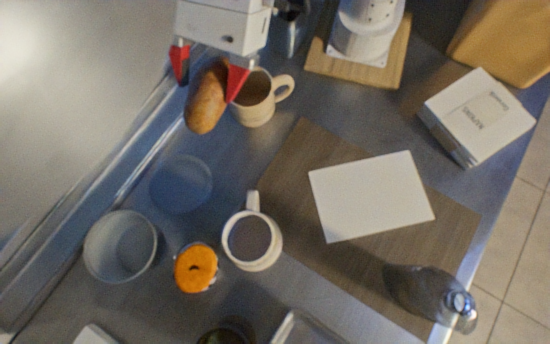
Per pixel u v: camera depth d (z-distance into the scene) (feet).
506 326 4.242
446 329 1.620
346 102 2.044
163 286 1.708
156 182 1.895
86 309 1.678
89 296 1.698
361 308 1.658
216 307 1.671
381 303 1.656
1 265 1.654
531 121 1.819
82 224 1.747
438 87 2.068
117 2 0.236
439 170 1.889
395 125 1.987
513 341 4.184
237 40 0.911
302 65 2.139
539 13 1.611
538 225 4.656
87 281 1.723
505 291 4.380
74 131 0.238
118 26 0.241
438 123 1.855
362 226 1.779
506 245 4.574
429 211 1.799
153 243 1.782
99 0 0.219
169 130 1.919
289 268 1.727
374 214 1.799
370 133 1.973
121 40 0.246
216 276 1.720
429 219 1.785
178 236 1.792
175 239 1.787
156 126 1.929
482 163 1.898
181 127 2.044
